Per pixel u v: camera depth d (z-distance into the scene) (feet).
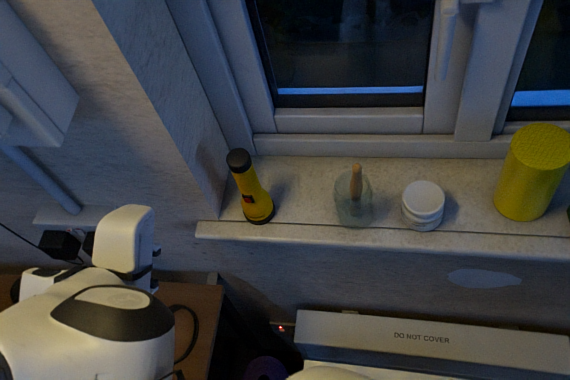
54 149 2.827
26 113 2.099
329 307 4.417
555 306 3.732
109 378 1.685
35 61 2.126
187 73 2.767
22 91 2.059
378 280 3.788
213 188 3.192
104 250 2.267
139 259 2.368
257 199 3.053
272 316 4.826
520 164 2.610
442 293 3.827
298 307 4.521
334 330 4.184
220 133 3.288
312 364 3.743
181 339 3.725
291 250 3.547
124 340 1.678
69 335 1.700
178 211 3.264
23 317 1.751
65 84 2.301
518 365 3.885
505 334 3.993
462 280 3.581
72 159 2.891
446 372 4.290
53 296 1.896
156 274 4.264
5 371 1.621
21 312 1.775
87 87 2.350
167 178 2.935
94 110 2.486
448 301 3.939
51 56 2.214
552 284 3.444
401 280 3.731
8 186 3.254
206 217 3.287
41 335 1.694
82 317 1.722
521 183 2.706
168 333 1.778
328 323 4.217
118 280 2.152
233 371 4.849
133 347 1.688
